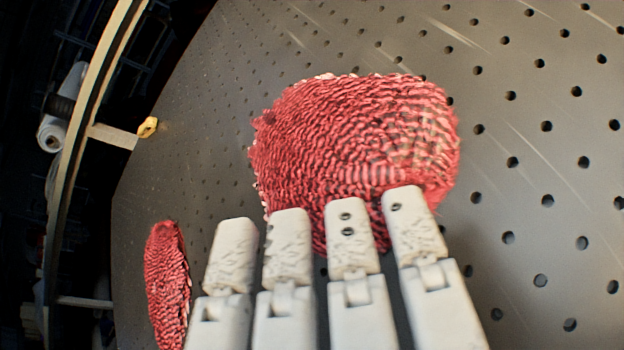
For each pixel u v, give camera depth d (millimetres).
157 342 333
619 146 91
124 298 486
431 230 84
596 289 87
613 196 90
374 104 169
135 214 523
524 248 115
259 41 337
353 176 163
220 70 393
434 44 174
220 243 99
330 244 90
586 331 84
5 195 5702
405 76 168
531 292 108
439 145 145
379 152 162
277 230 98
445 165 145
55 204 843
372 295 72
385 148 156
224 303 81
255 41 344
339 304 72
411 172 148
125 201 608
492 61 145
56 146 923
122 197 641
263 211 249
